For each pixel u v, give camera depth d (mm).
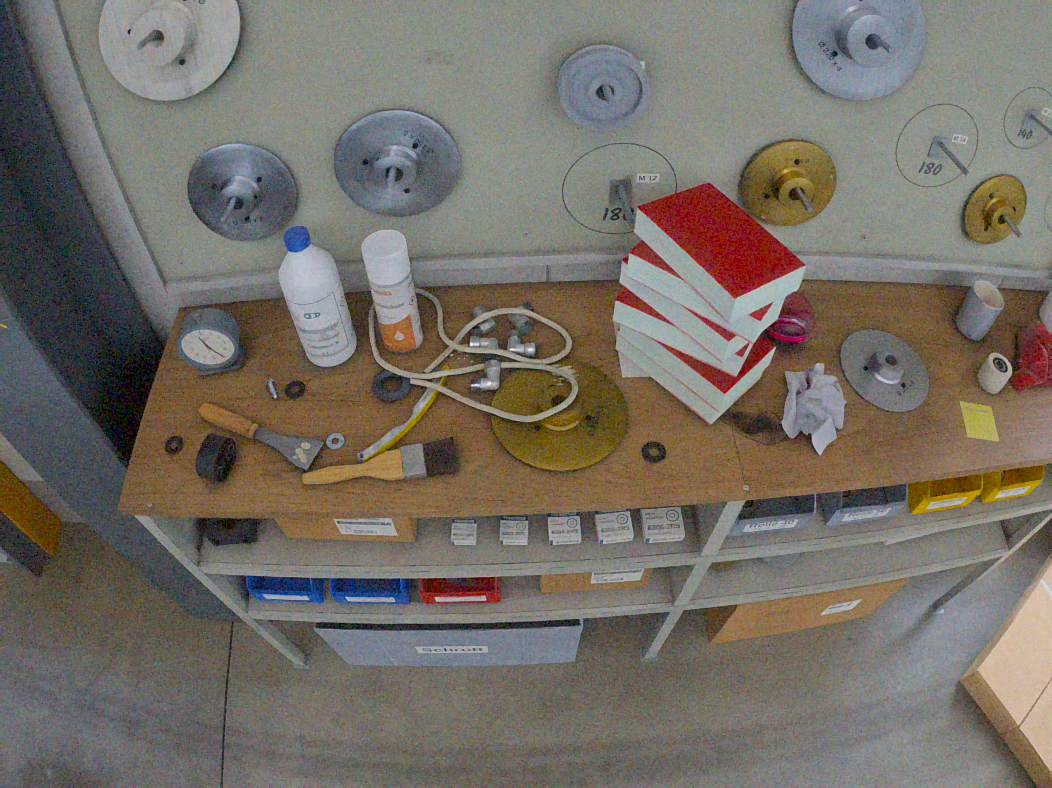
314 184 948
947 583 1765
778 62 799
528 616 1346
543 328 1118
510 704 1639
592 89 805
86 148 864
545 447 977
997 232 1009
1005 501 1165
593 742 1572
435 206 999
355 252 1063
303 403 1036
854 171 945
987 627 1658
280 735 1568
